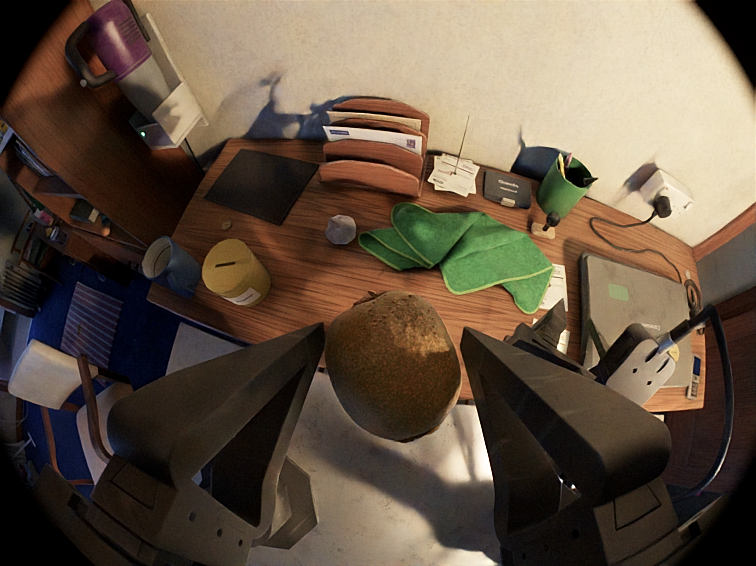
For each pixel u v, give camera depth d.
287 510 0.301
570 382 0.052
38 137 0.185
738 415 0.388
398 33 0.310
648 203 0.370
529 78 0.319
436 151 0.535
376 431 0.084
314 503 0.321
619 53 0.205
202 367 0.055
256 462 0.060
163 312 1.266
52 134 0.218
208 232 0.487
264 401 0.060
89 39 0.161
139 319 1.254
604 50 0.215
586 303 0.382
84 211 0.701
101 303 1.292
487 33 0.274
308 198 0.501
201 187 0.533
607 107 0.298
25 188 0.425
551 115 0.365
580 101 0.315
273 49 0.357
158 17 0.245
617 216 0.472
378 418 0.081
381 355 0.083
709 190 0.289
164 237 0.379
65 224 0.806
